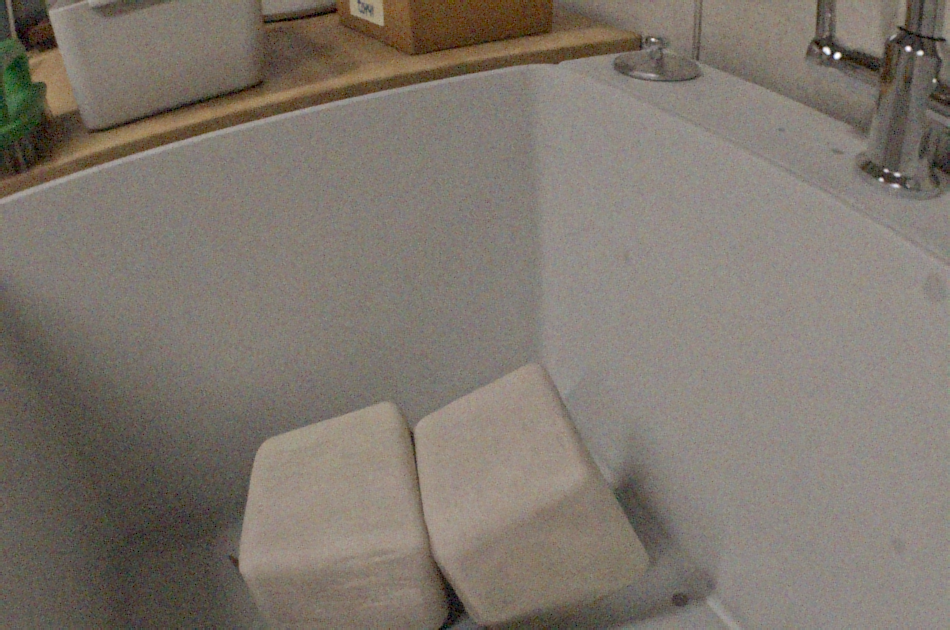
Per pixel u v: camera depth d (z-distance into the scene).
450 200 0.531
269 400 0.533
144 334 0.460
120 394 0.470
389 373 0.575
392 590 0.391
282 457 0.451
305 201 0.477
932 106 0.288
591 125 0.494
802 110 0.425
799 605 0.389
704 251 0.415
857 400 0.324
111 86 0.446
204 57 0.473
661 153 0.430
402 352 0.572
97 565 0.476
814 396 0.353
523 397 0.435
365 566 0.380
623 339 0.522
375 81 0.510
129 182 0.412
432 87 0.483
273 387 0.530
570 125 0.519
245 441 0.538
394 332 0.560
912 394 0.290
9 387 0.412
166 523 0.535
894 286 0.290
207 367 0.495
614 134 0.471
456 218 0.540
